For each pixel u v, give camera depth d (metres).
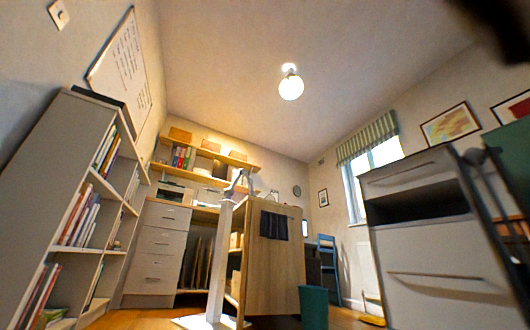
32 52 0.698
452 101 1.902
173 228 1.927
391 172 0.928
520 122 0.860
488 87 1.671
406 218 1.115
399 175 0.892
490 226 0.748
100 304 1.260
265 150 3.794
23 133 0.729
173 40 2.064
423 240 0.753
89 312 1.107
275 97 2.646
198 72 2.392
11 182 0.665
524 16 0.228
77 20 0.873
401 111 2.391
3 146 0.666
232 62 2.235
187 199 2.179
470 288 0.616
